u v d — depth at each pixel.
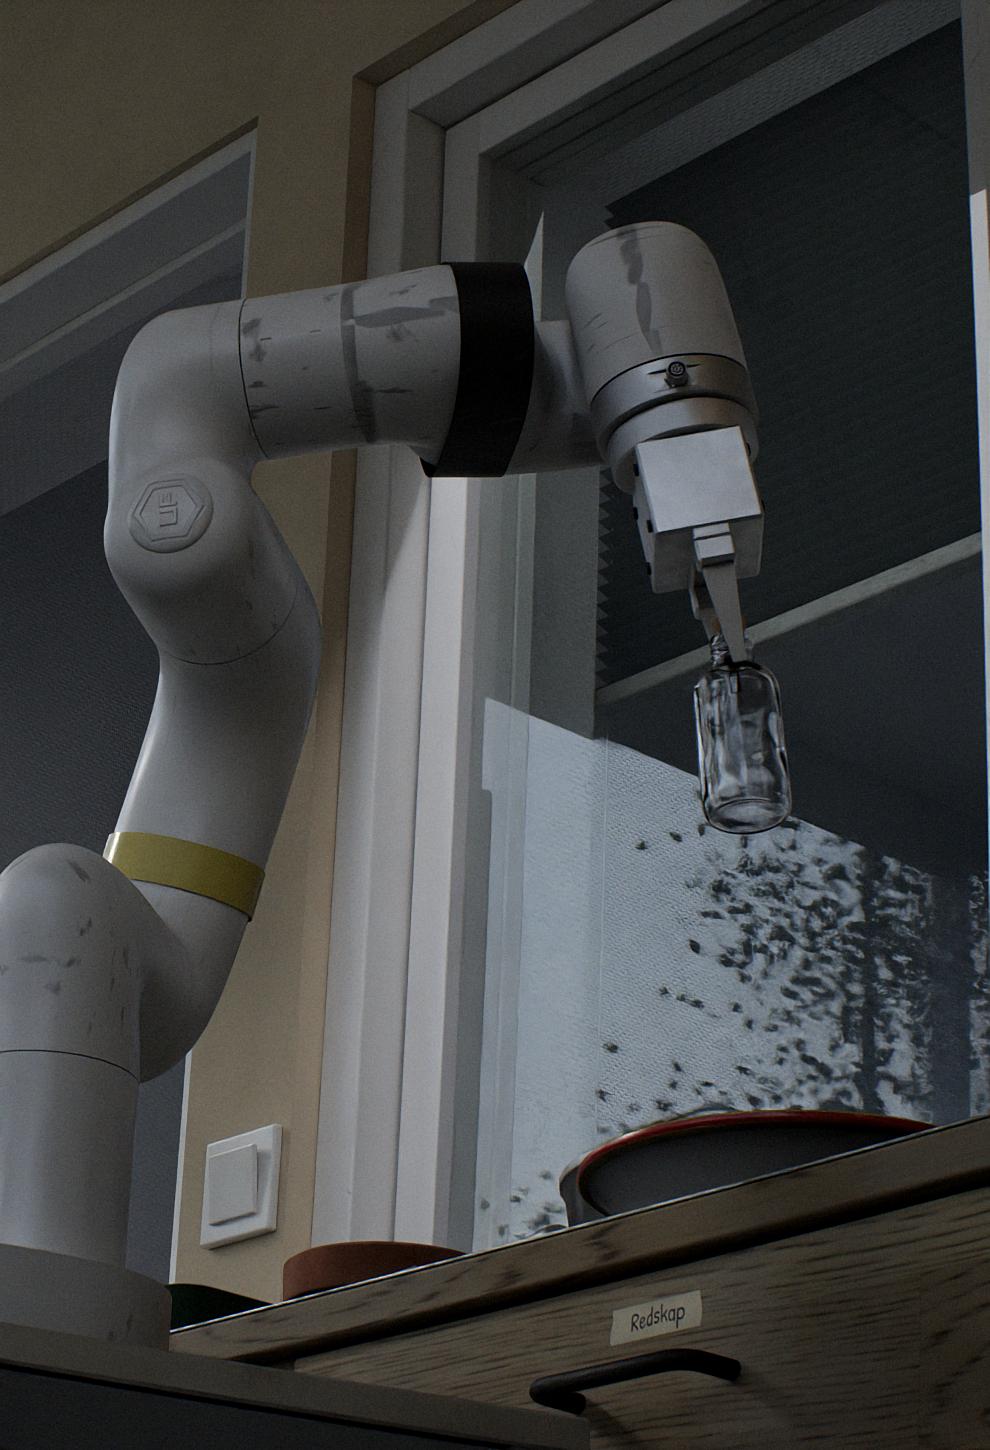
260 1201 2.796
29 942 1.676
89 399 3.807
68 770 4.496
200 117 3.385
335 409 1.773
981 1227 1.554
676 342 1.715
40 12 3.703
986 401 2.536
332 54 3.236
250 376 1.776
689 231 1.751
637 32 2.996
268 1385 1.441
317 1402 1.446
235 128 3.329
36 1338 1.413
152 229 3.454
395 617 2.972
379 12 3.196
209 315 1.797
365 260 3.140
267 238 3.228
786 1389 1.616
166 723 1.855
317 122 3.222
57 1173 1.632
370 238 3.145
